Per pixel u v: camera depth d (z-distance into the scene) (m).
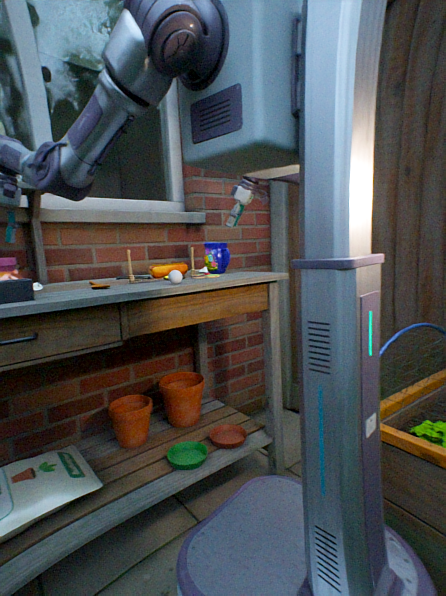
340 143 0.586
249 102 0.590
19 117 2.570
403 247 1.488
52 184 0.706
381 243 1.556
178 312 1.065
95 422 1.494
